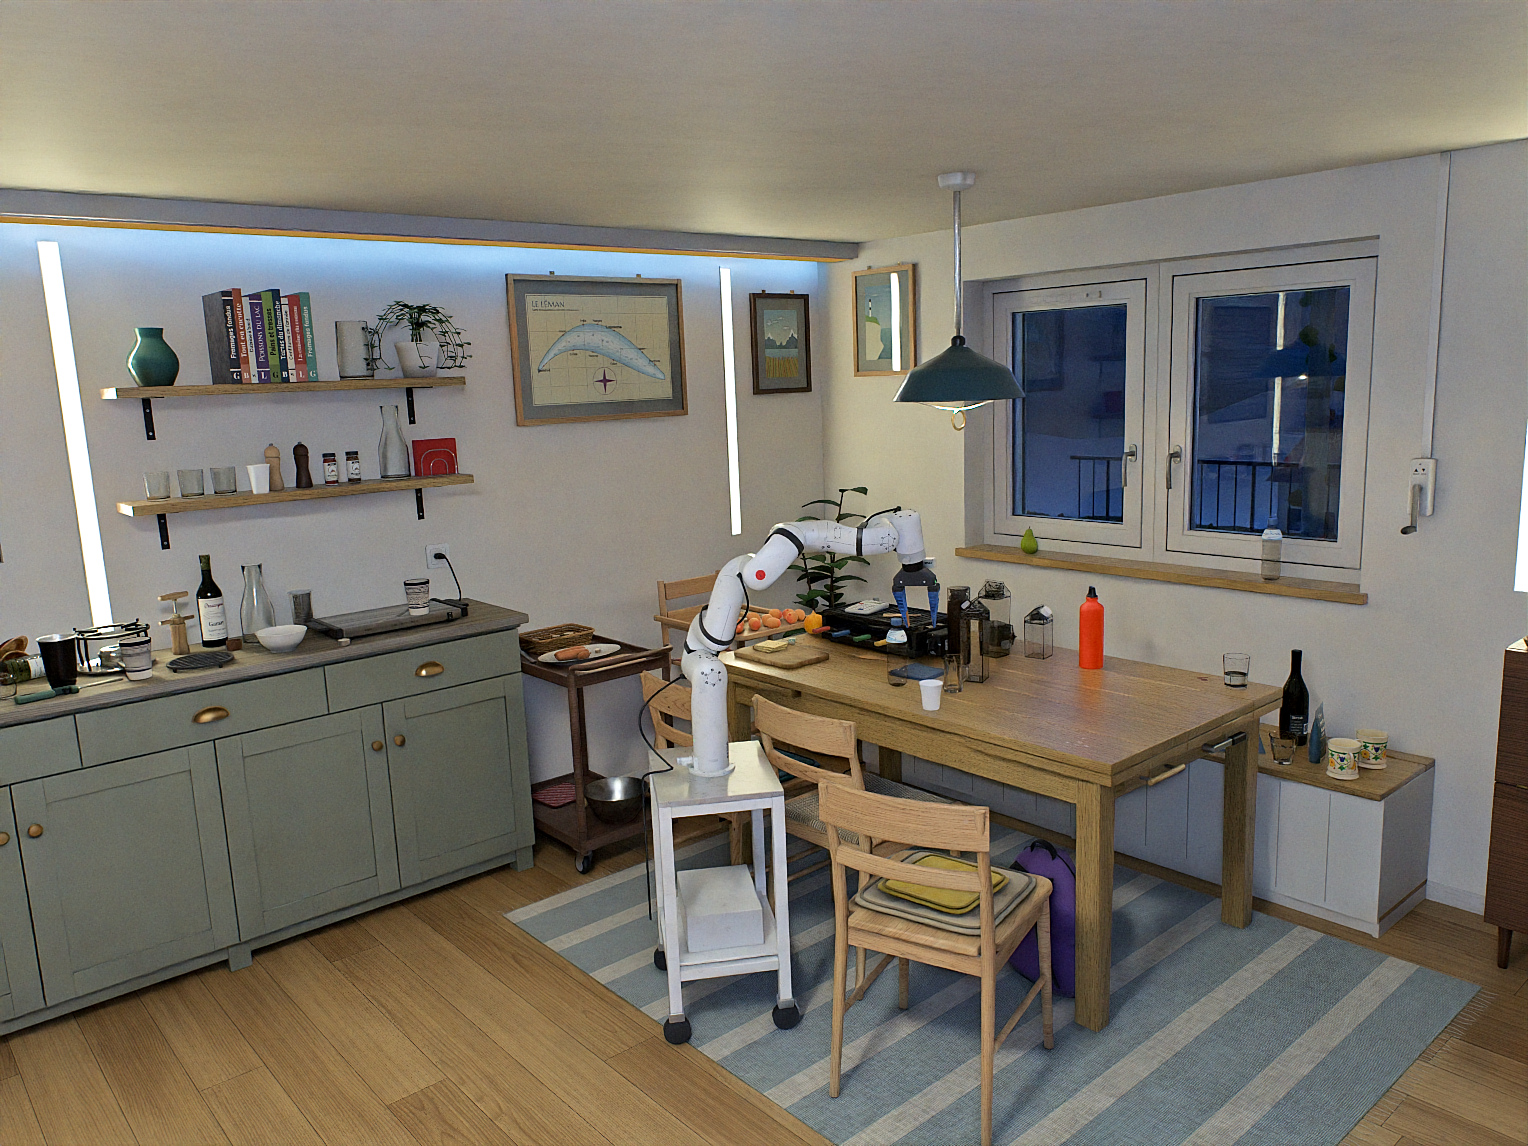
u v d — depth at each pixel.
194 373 3.545
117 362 3.404
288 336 3.507
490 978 3.315
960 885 2.445
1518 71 2.325
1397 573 3.511
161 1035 3.085
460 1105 2.735
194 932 3.312
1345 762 3.347
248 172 2.870
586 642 4.326
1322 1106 2.604
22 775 2.977
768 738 3.284
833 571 5.006
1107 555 4.428
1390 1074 2.710
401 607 3.856
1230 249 3.758
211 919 3.331
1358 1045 2.828
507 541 4.324
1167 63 2.155
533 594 4.423
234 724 3.314
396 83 2.086
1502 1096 2.621
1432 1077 2.699
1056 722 3.070
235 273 3.592
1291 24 1.931
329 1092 2.806
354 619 3.685
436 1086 2.813
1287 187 3.592
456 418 4.134
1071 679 3.480
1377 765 3.429
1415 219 3.332
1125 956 3.292
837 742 3.007
